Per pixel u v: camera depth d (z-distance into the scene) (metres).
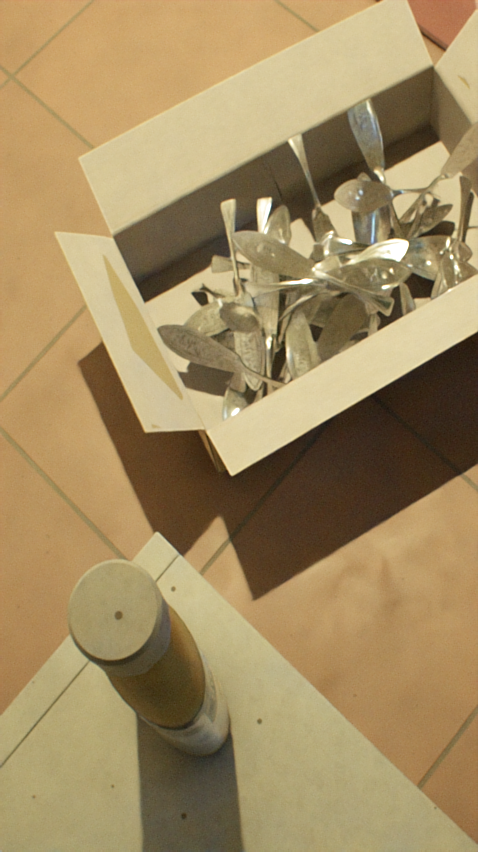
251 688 0.514
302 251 1.302
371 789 0.498
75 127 1.369
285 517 1.195
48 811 0.496
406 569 1.174
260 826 0.493
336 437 1.225
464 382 1.245
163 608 0.382
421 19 1.412
